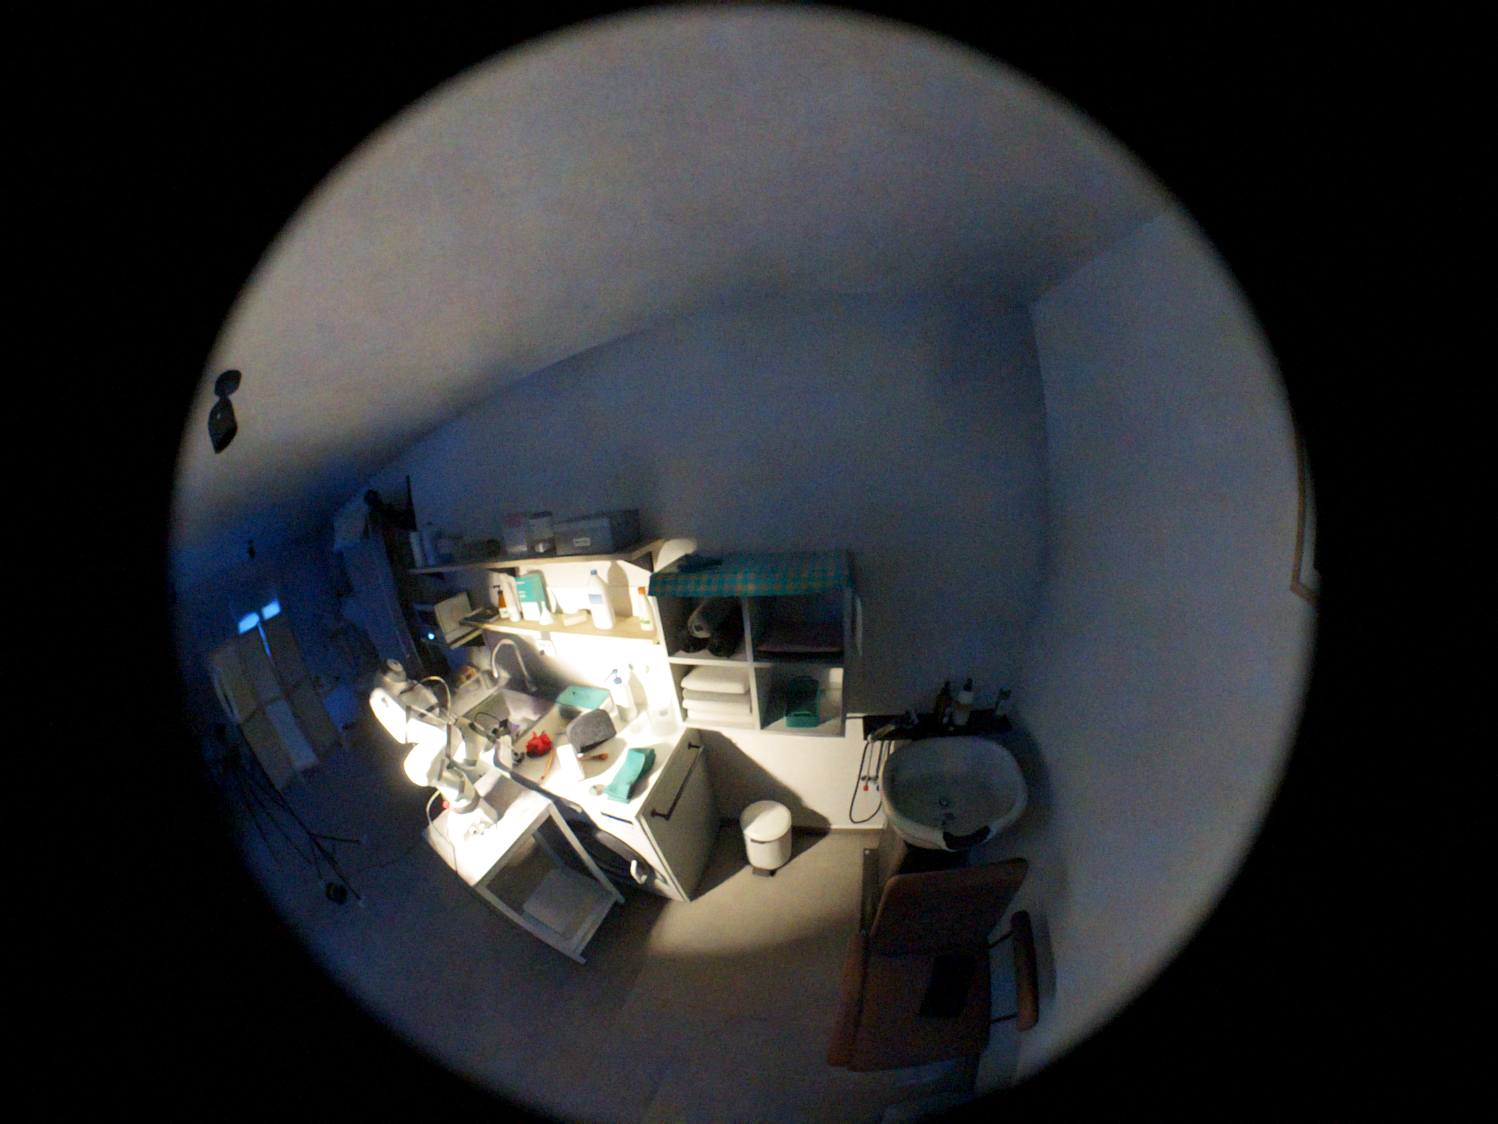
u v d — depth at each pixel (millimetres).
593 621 1422
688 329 1047
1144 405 367
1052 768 769
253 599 1474
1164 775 273
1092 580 692
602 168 279
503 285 544
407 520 1689
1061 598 866
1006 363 821
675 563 1193
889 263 672
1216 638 210
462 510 1568
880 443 1030
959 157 208
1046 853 623
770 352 1018
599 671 1608
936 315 838
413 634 2205
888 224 491
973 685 1188
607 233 485
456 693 1656
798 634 1116
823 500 1133
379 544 1585
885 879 1036
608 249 548
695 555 1177
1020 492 945
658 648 1468
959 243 497
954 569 1087
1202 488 240
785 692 1349
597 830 1114
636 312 927
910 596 1155
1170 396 270
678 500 1253
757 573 979
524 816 893
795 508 1163
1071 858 488
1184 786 195
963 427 940
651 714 1520
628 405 1184
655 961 915
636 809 995
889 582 1159
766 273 771
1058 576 885
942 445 978
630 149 248
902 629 1197
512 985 575
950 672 1197
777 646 1058
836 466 1089
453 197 190
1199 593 272
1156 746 333
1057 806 670
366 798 1368
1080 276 390
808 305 934
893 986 505
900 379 947
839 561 998
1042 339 711
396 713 682
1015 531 988
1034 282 549
